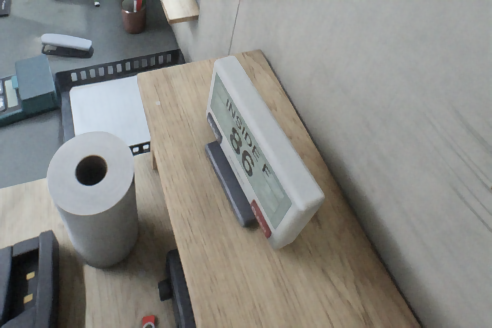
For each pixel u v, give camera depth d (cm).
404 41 33.1
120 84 105.4
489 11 25.6
